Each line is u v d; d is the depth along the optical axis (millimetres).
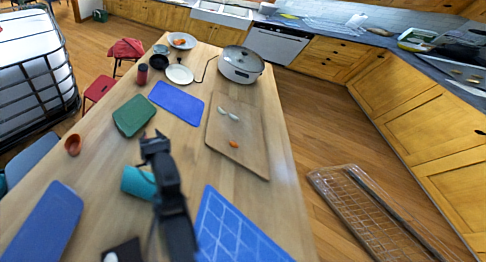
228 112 865
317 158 1242
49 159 667
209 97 971
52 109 1320
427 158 1079
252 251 471
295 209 551
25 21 1527
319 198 1038
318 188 1061
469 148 944
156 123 817
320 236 898
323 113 1597
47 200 522
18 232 462
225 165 661
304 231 508
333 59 1846
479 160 900
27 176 616
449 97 1088
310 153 1272
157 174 391
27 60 963
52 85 1179
